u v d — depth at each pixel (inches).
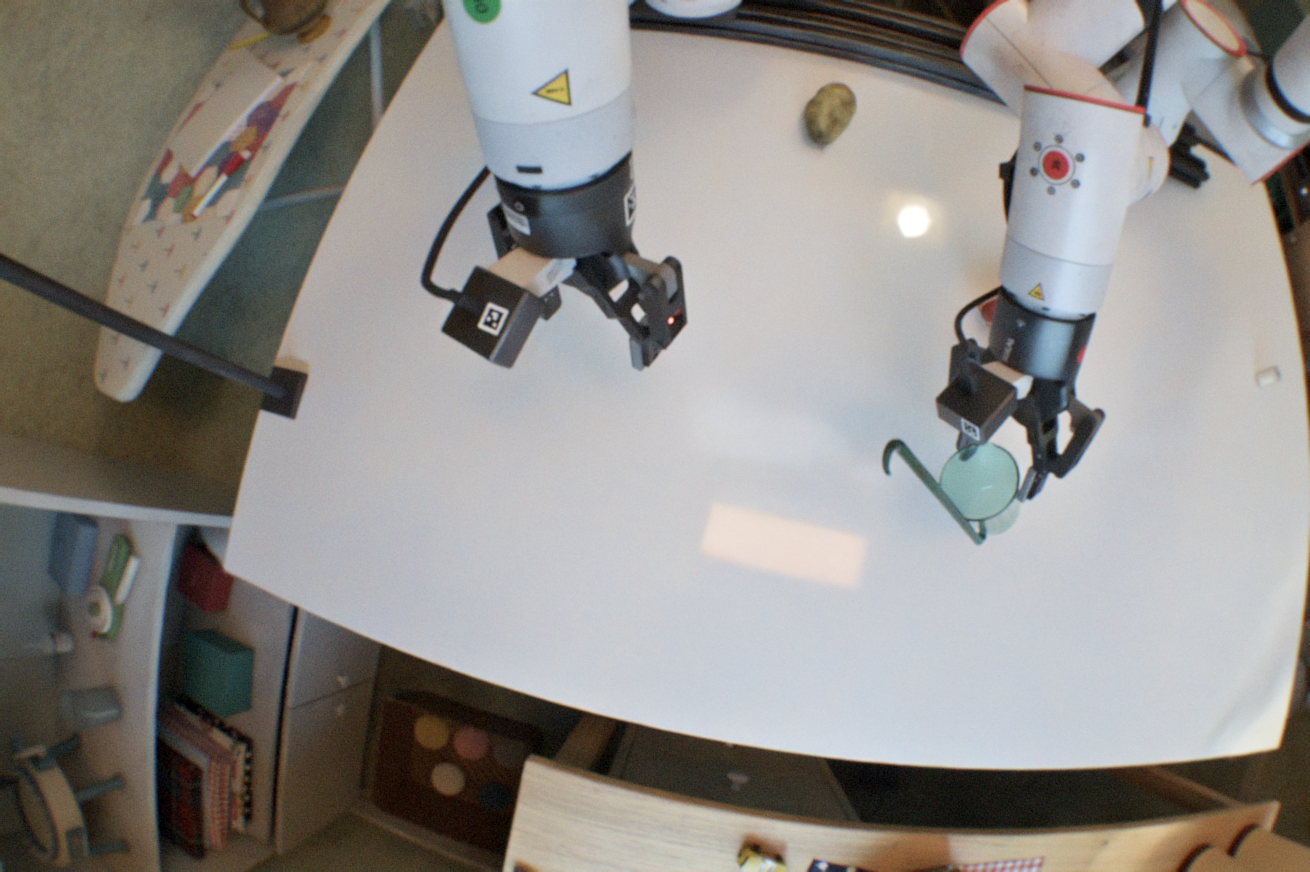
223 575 34.23
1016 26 11.98
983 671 19.63
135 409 29.60
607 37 7.45
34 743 17.78
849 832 20.69
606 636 20.58
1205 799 23.38
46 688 19.96
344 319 23.81
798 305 23.08
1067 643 19.62
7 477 13.09
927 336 22.63
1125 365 22.07
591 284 12.53
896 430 21.85
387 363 23.22
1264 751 39.91
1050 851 19.56
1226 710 18.01
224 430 39.91
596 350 22.95
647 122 25.40
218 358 18.08
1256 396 21.41
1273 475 20.43
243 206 22.77
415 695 46.55
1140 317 22.56
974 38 13.09
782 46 26.18
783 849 20.66
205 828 25.52
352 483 22.13
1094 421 12.65
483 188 24.95
